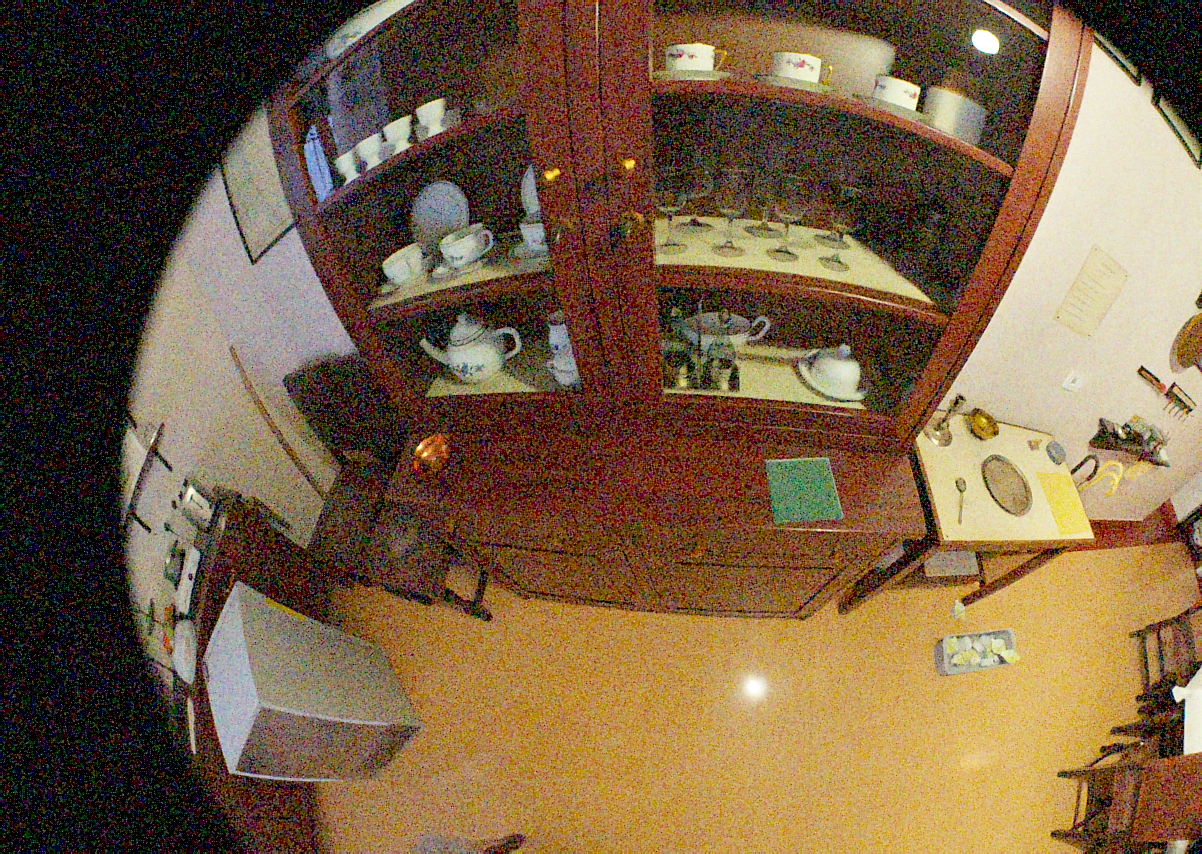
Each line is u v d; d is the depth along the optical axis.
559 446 0.690
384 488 1.098
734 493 0.653
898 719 1.158
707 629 1.344
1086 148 0.221
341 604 1.190
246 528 0.580
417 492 0.617
